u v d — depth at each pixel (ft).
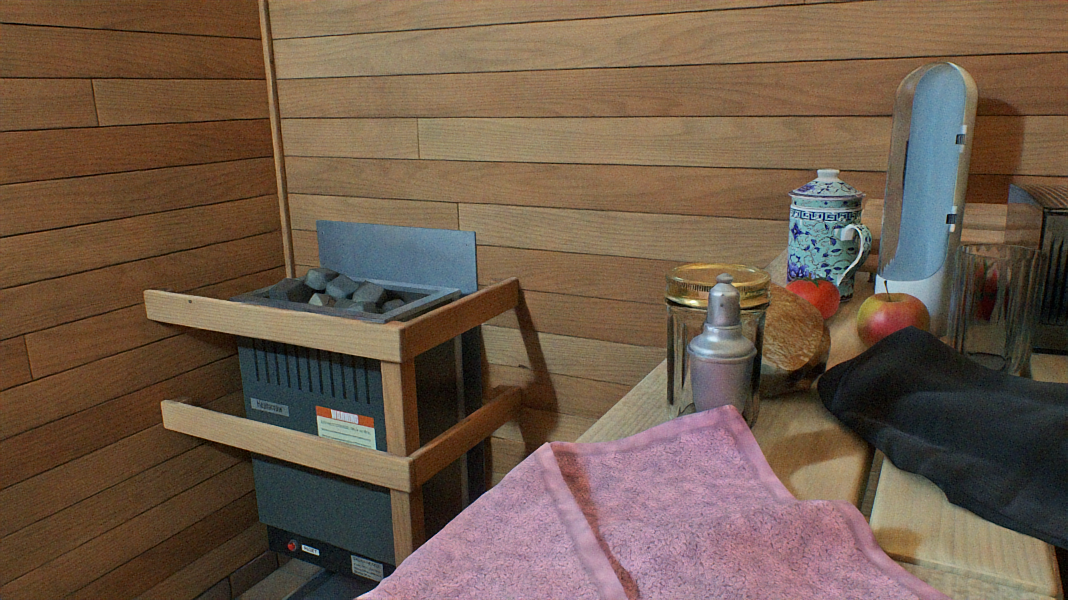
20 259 4.587
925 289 2.437
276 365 5.399
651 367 5.156
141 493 5.470
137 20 5.070
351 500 5.376
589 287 5.229
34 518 4.824
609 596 1.176
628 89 4.777
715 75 4.516
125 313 5.216
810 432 1.824
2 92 4.405
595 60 4.831
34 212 4.629
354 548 5.480
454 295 5.496
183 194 5.511
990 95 3.915
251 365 5.524
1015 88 3.860
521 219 5.347
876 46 4.098
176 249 5.509
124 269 5.176
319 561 5.753
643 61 4.693
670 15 4.554
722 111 4.547
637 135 4.821
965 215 3.315
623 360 5.241
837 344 2.442
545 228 5.277
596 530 1.320
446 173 5.543
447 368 5.529
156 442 5.533
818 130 4.329
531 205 5.286
